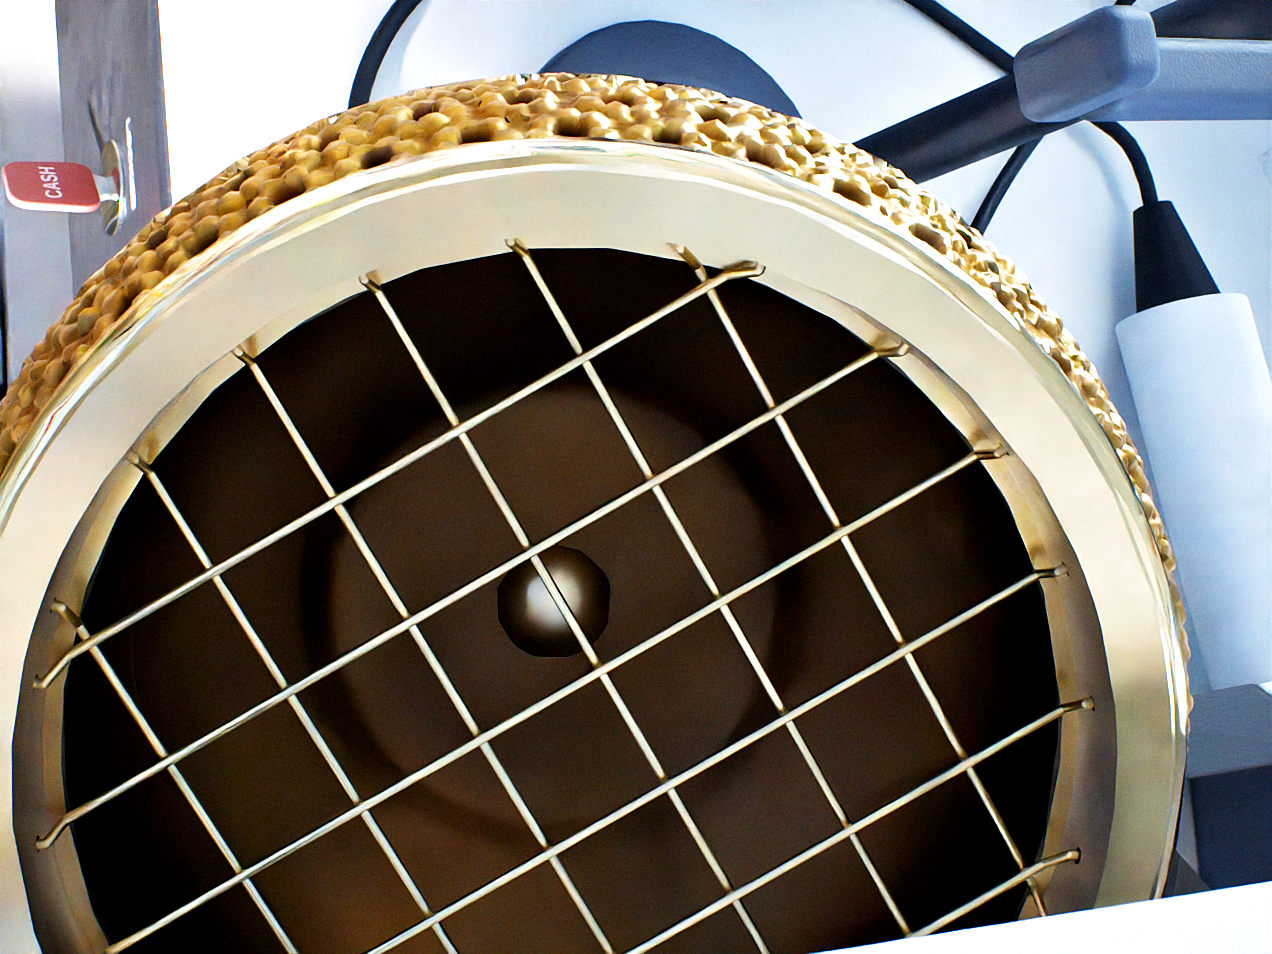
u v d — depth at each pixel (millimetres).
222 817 120
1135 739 90
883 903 122
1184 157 497
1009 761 117
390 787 93
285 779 123
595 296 118
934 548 120
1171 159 494
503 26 388
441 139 85
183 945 115
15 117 723
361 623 126
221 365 89
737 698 129
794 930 124
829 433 121
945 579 120
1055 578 95
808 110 430
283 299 83
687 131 87
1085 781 95
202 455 115
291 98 360
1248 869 103
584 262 116
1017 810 116
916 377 92
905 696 123
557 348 121
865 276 85
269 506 120
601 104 88
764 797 127
